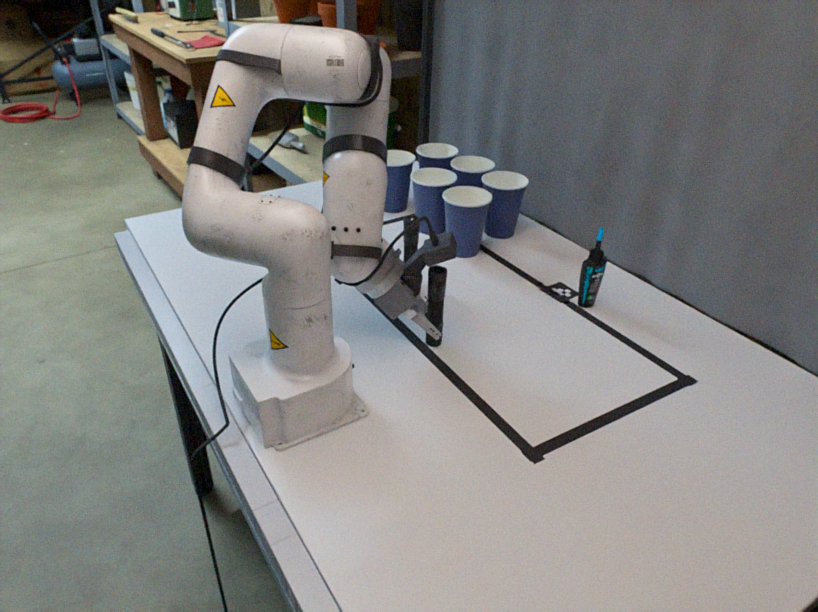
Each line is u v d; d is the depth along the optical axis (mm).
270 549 651
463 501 687
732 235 942
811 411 823
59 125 4366
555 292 1065
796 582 612
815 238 848
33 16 6980
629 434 780
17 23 5701
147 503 1648
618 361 906
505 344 936
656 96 988
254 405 725
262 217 655
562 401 830
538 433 778
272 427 735
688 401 835
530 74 1213
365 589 596
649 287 1086
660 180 1029
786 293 903
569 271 1128
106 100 4930
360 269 790
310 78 680
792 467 739
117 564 1495
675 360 911
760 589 605
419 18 1824
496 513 674
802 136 821
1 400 1974
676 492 704
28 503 1641
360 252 773
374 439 764
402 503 683
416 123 2327
